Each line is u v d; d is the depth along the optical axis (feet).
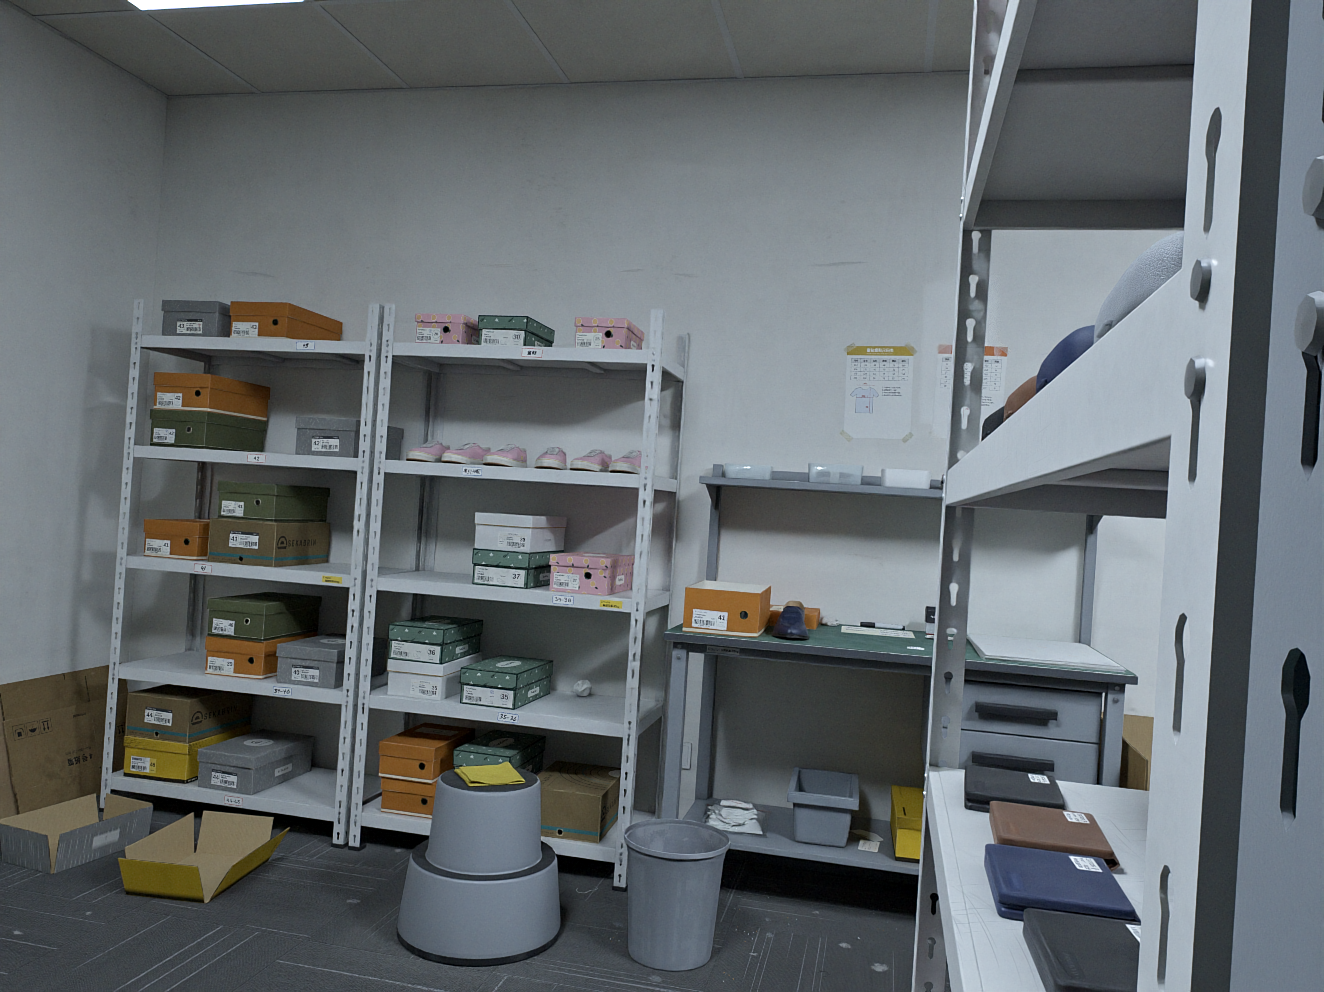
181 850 9.695
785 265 10.762
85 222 11.372
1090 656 8.772
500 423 11.440
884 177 10.552
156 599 12.385
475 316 11.533
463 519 11.515
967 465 2.741
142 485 12.461
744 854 10.722
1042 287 10.185
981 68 3.798
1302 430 0.487
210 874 9.393
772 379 10.768
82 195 11.307
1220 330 0.622
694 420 10.946
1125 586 9.957
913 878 10.335
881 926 9.223
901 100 10.530
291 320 10.787
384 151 11.828
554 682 11.236
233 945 8.014
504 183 11.488
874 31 9.633
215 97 12.344
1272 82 0.599
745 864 10.617
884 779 10.428
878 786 10.440
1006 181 3.528
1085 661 8.404
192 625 12.234
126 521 10.950
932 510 10.377
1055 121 2.986
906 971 8.331
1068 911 2.319
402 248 11.752
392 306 10.304
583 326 9.964
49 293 10.953
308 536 11.276
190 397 10.909
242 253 12.218
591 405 11.207
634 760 9.690
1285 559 0.498
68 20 10.527
